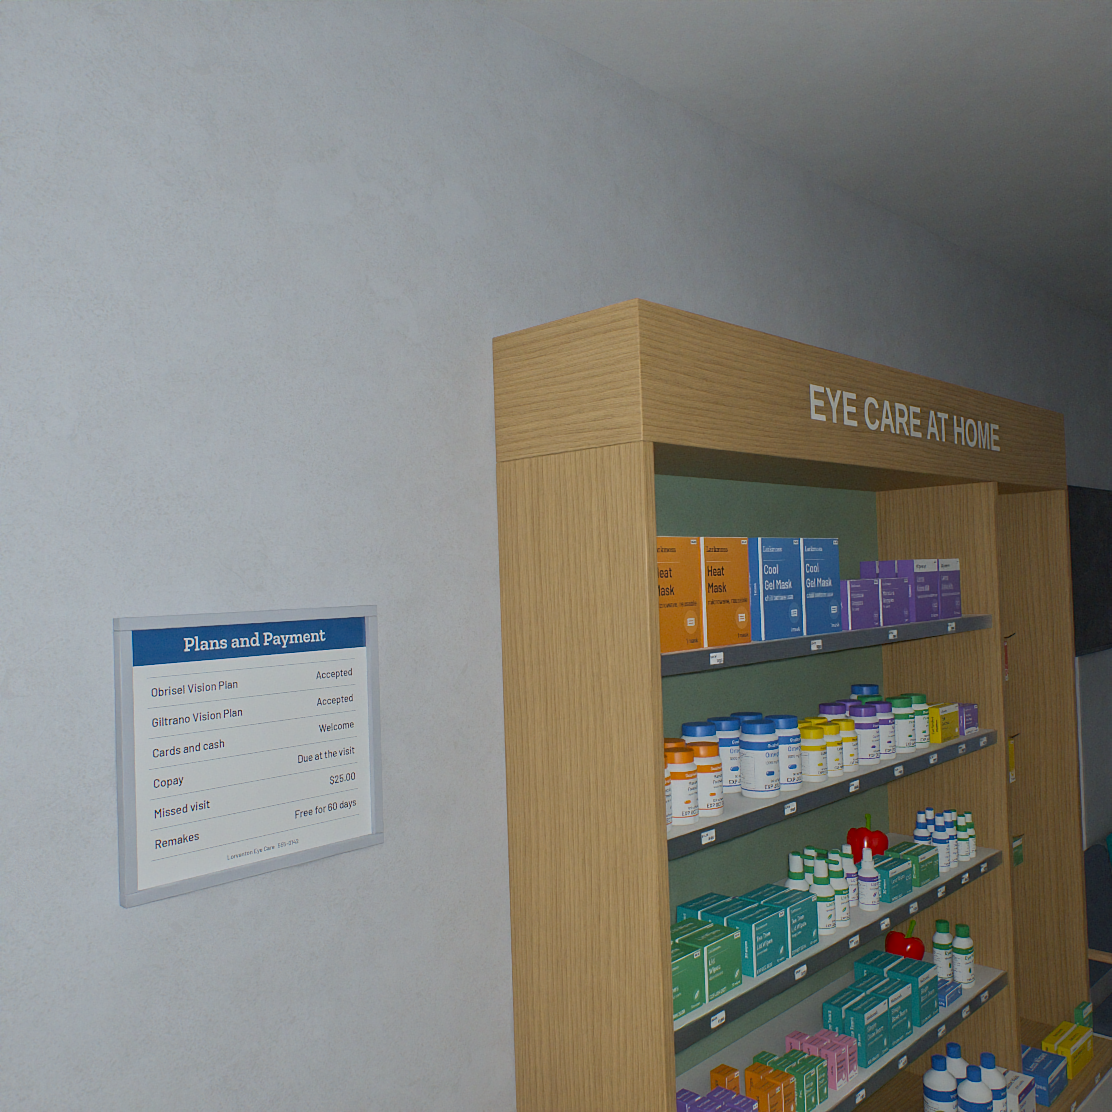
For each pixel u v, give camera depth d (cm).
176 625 121.8
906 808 246.2
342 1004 138.7
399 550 148.6
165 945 121.6
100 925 116.3
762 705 211.7
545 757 155.3
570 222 177.9
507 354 160.5
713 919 167.9
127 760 117.0
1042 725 269.7
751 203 219.5
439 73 157.7
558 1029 153.8
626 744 144.1
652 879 141.0
